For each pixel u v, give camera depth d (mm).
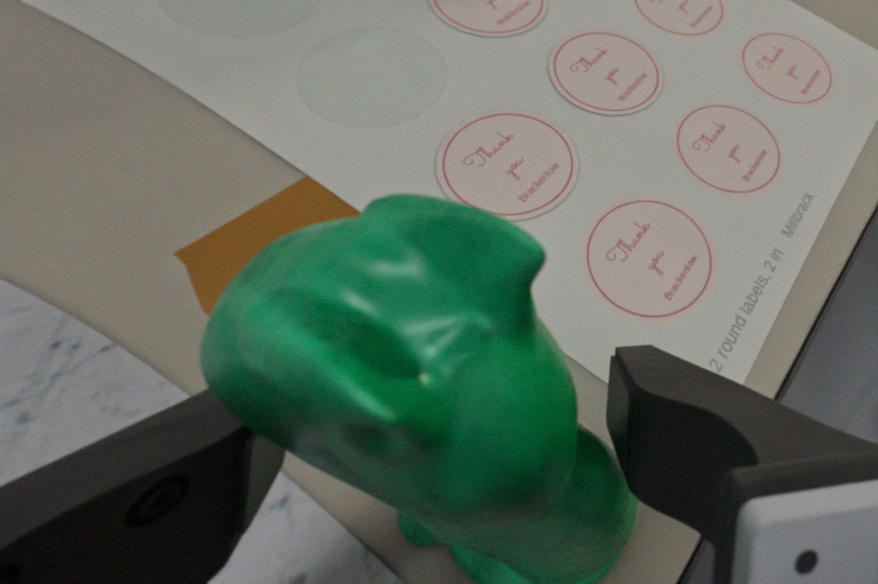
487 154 235
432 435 66
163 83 221
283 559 157
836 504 75
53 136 204
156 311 181
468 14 273
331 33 250
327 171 216
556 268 216
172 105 217
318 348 59
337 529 161
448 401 68
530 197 229
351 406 55
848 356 1219
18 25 223
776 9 330
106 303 180
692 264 229
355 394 55
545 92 259
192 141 211
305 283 70
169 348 177
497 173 231
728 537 77
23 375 169
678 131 265
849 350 1227
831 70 312
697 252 233
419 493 71
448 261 70
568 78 266
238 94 225
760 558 71
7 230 187
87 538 90
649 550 176
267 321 64
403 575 160
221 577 154
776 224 249
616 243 227
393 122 234
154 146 208
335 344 60
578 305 210
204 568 102
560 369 81
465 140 236
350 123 229
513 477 74
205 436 100
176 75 224
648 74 279
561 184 235
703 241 236
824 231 254
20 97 209
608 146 251
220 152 211
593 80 269
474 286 71
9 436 163
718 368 209
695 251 233
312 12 254
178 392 171
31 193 193
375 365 60
